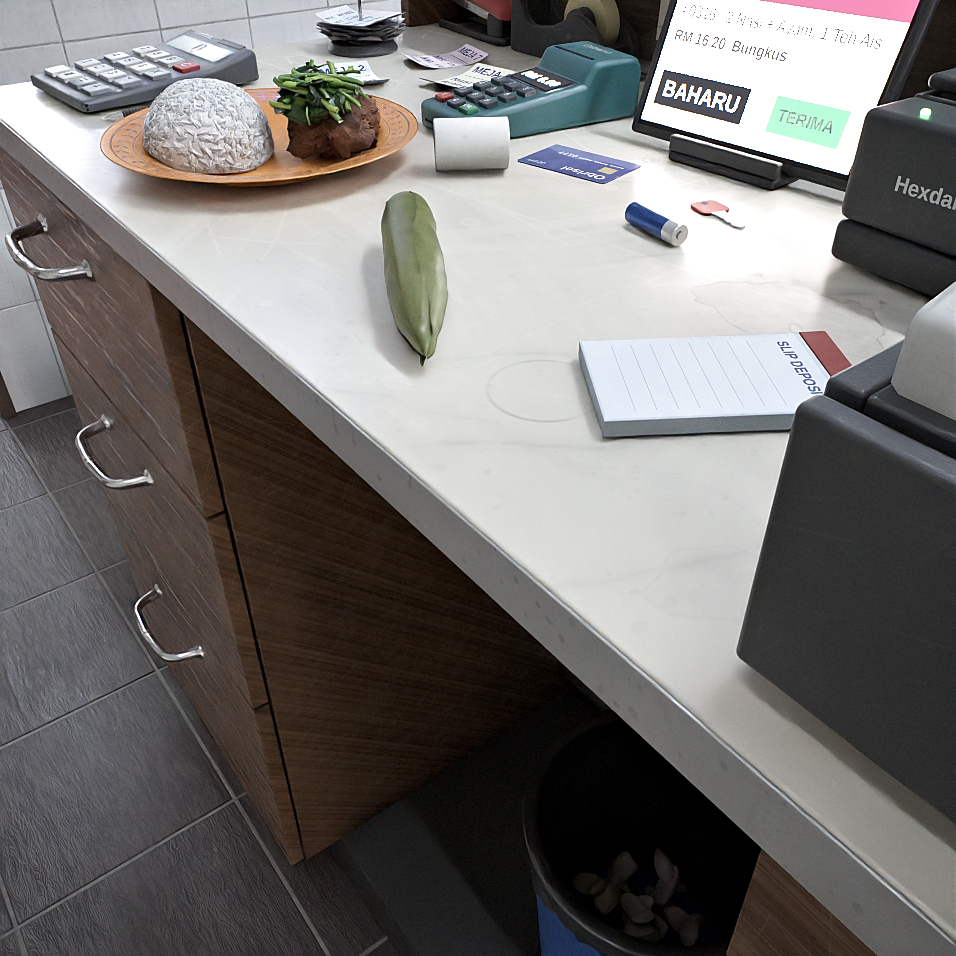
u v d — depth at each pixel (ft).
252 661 2.934
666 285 1.774
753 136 2.235
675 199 2.148
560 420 1.393
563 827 3.300
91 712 4.669
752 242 1.939
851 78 2.055
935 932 0.774
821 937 0.928
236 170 2.262
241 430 2.457
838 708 0.861
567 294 1.745
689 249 1.913
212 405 2.362
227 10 6.465
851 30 2.044
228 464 2.485
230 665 3.088
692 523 1.194
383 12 3.452
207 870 3.979
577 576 1.115
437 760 3.945
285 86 2.224
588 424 1.384
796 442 0.780
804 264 1.847
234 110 2.231
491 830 3.796
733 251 1.902
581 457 1.315
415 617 3.346
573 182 2.248
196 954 3.693
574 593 1.091
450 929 3.469
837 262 1.853
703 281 1.787
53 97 2.901
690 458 1.311
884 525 0.739
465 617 3.545
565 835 3.339
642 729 1.036
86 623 5.170
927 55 2.491
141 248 1.985
